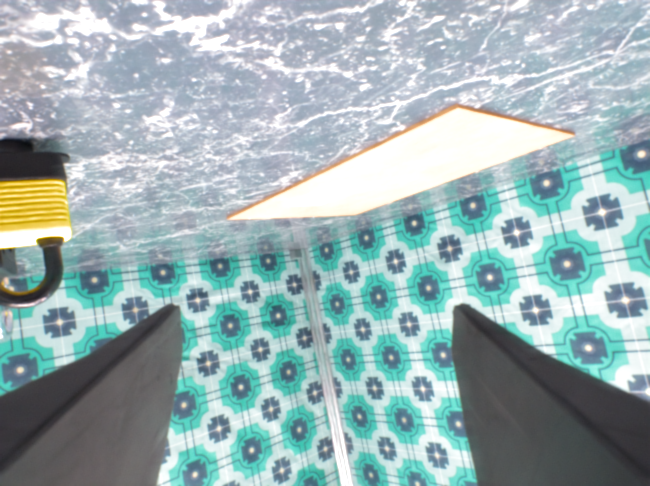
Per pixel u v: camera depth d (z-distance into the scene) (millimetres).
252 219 576
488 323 91
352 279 925
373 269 884
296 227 703
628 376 589
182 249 701
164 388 94
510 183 681
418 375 825
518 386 74
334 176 432
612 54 284
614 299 595
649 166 558
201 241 663
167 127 265
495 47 245
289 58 216
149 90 220
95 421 68
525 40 244
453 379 773
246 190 434
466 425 96
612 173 587
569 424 61
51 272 246
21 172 238
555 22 231
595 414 59
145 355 85
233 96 243
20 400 63
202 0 165
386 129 340
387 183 505
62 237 252
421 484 836
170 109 243
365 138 351
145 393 85
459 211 745
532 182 659
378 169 438
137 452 82
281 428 900
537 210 657
